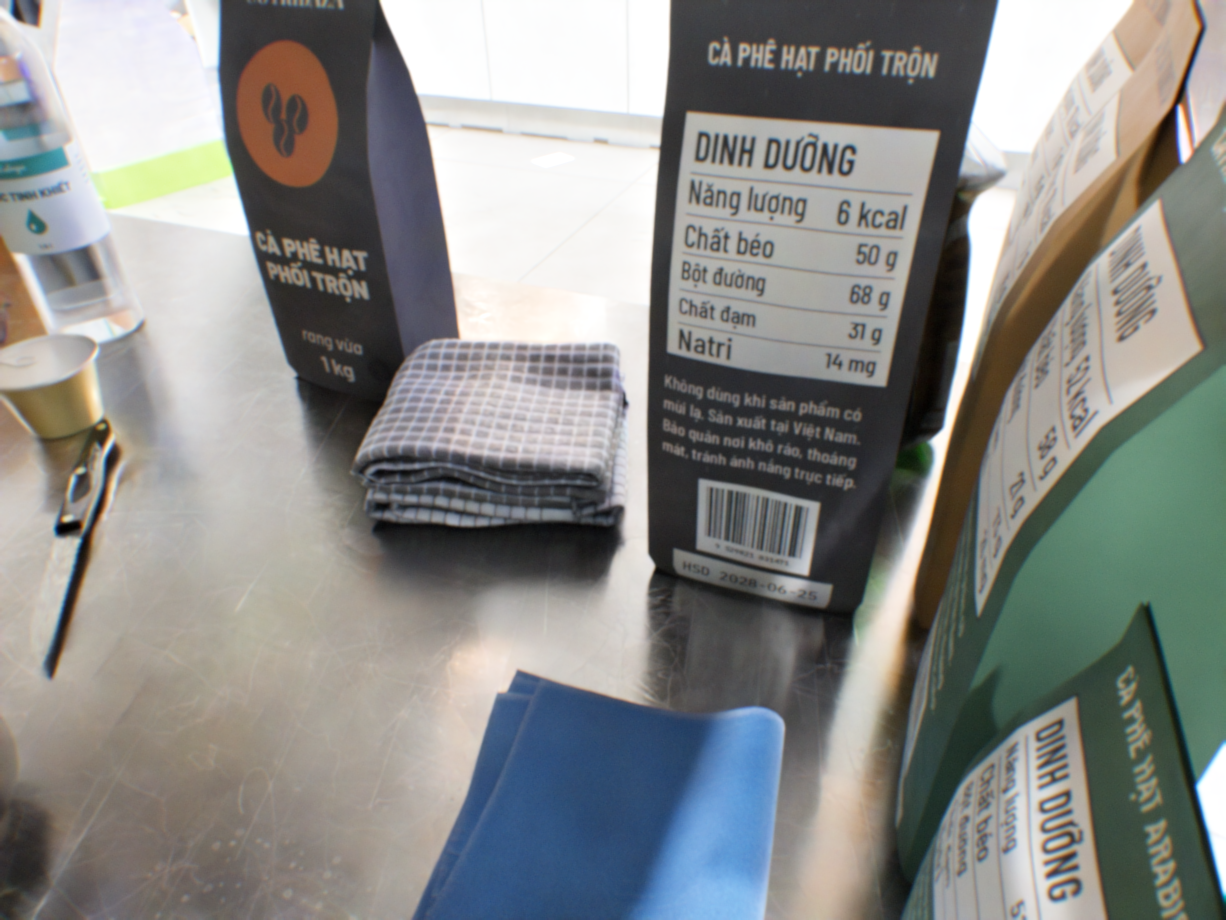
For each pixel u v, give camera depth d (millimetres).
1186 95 431
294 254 654
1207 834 176
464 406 585
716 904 357
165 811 422
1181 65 309
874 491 452
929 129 368
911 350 402
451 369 629
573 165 1940
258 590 544
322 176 601
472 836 395
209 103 1853
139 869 398
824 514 467
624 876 380
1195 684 263
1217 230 245
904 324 395
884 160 374
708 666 487
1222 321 215
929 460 637
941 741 324
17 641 513
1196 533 239
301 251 649
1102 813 211
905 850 372
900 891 383
